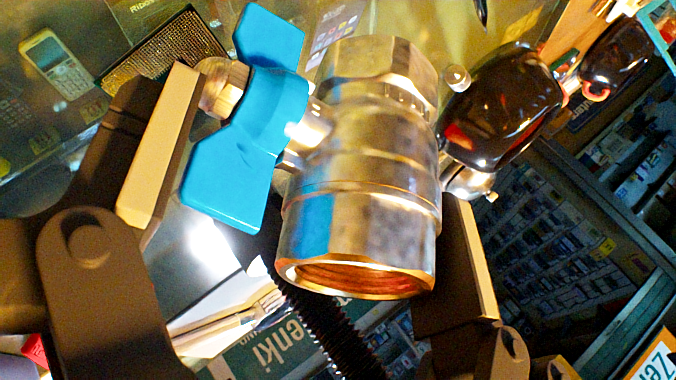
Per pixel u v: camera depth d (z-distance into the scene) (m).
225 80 0.083
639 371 2.410
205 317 0.357
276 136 0.087
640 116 6.964
